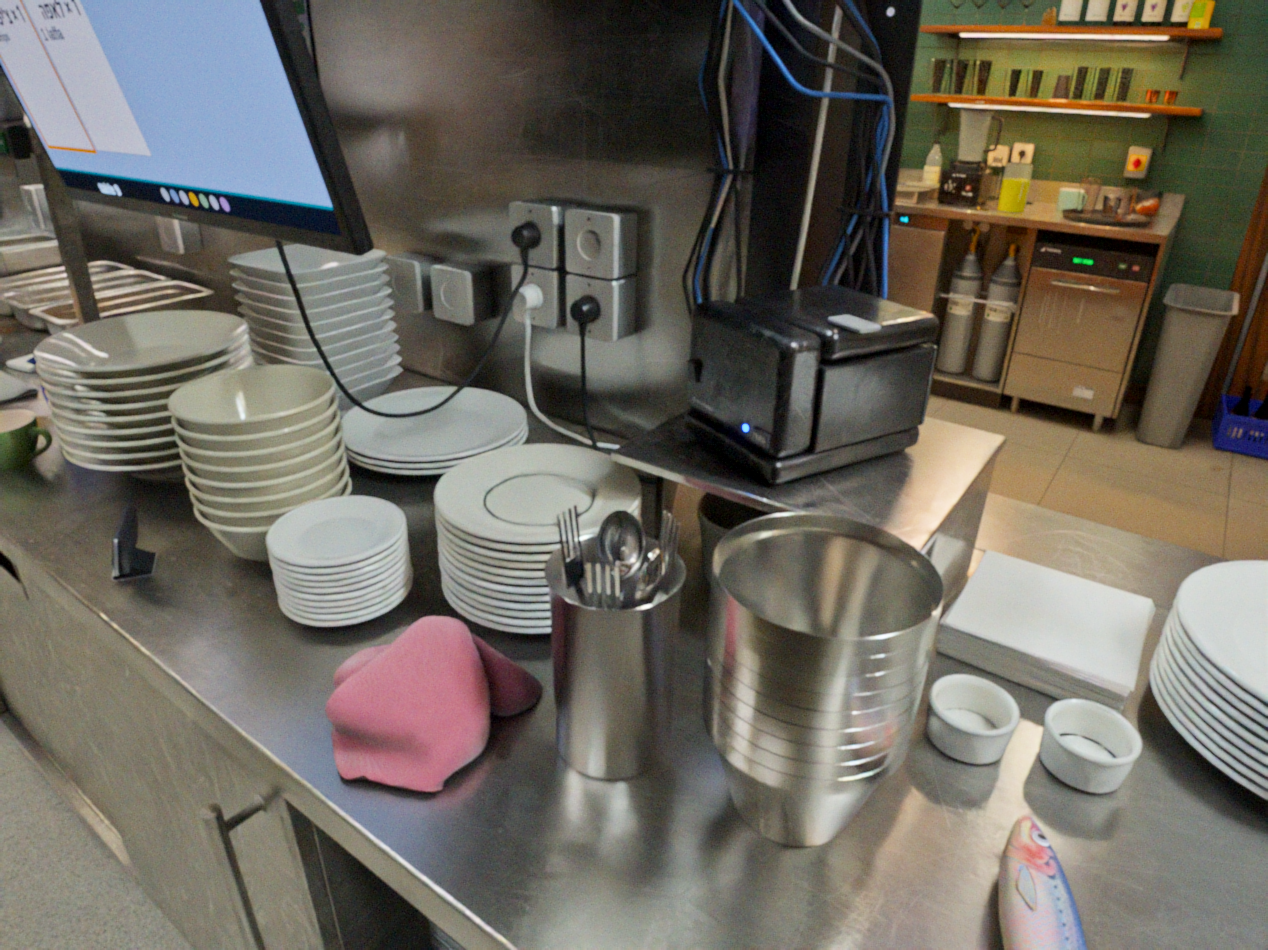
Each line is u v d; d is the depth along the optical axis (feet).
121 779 3.666
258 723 2.246
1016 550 3.155
